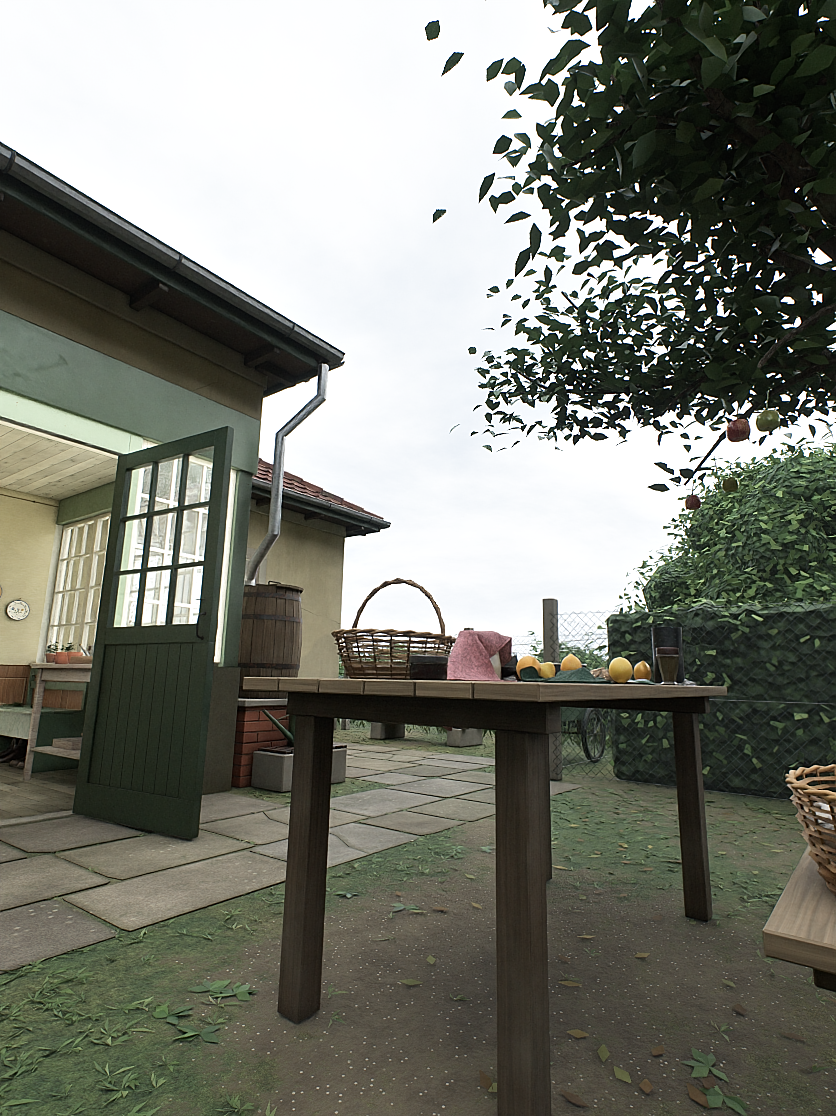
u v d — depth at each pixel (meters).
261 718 4.307
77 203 3.100
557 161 1.762
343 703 1.422
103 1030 1.305
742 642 4.379
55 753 4.070
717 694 2.061
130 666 3.236
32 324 3.342
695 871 1.997
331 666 8.892
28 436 4.497
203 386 4.171
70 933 1.777
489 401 3.859
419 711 1.287
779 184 2.004
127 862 2.450
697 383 2.970
